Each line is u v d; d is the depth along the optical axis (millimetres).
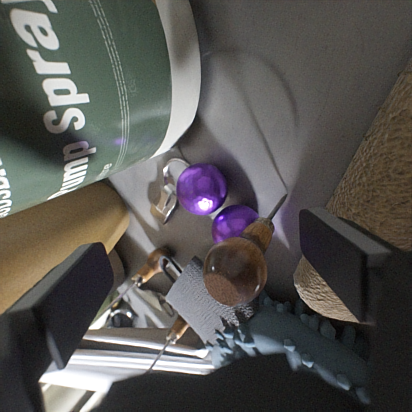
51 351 70
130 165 161
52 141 98
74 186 131
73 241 231
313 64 134
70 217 236
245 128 169
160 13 127
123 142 129
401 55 118
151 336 322
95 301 90
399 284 51
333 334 181
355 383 170
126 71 113
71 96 96
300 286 170
